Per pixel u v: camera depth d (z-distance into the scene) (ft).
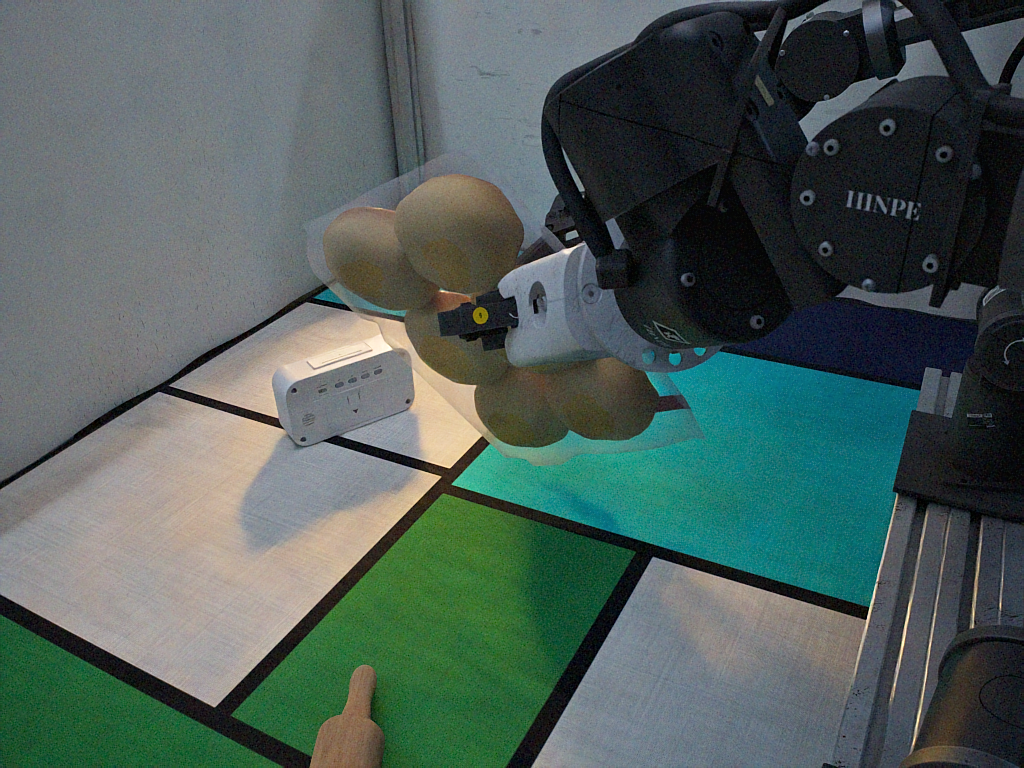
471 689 1.912
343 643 2.045
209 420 2.947
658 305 1.022
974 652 1.149
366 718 1.706
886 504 2.405
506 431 2.415
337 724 1.681
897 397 2.890
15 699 1.922
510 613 2.110
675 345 1.110
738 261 0.994
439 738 1.803
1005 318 1.977
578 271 1.179
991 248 0.781
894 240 0.806
